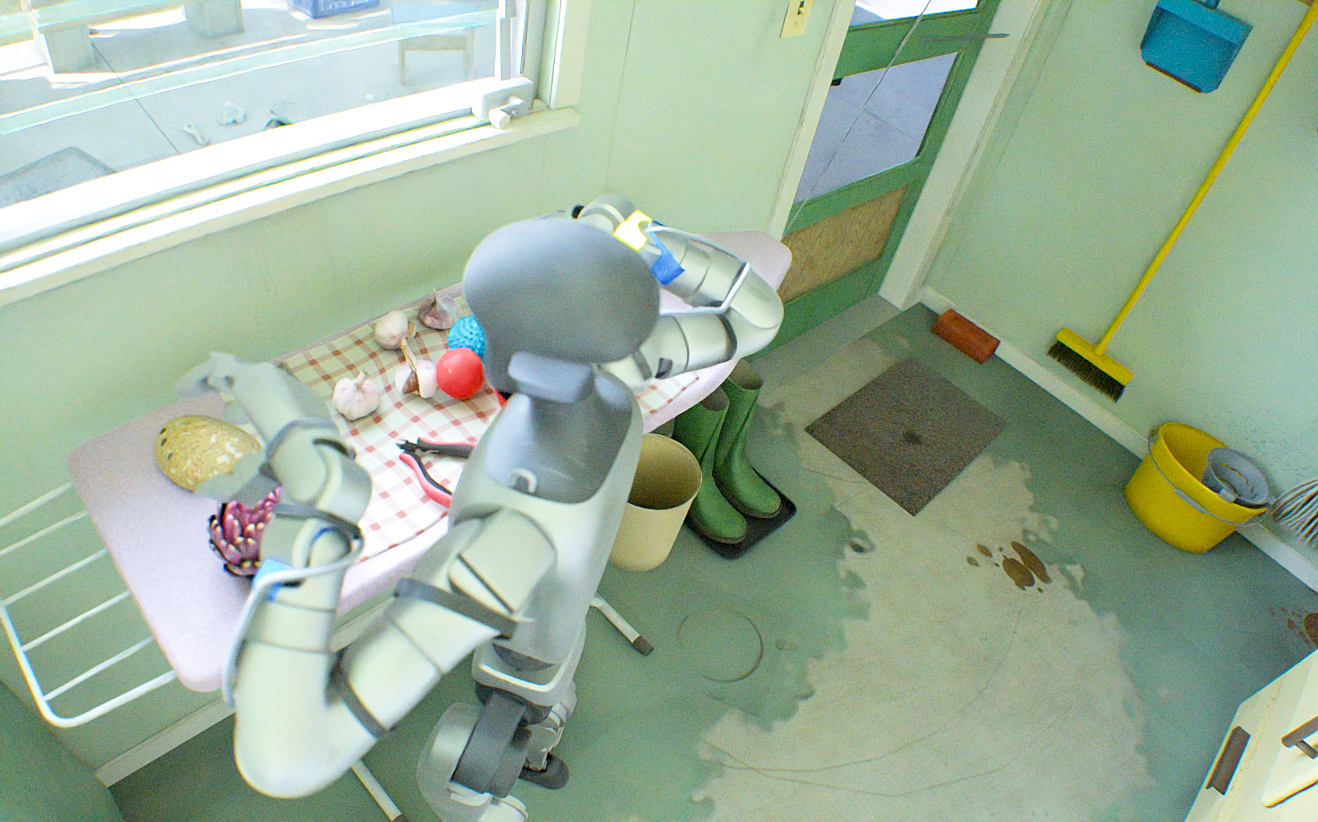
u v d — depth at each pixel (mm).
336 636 1633
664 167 1461
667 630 1860
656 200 1507
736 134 1549
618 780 1596
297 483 560
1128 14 2063
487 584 603
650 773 1618
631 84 1265
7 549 793
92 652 1169
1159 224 2253
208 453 870
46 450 916
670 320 840
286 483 568
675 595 1929
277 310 1059
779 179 1766
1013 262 2653
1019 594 2106
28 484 922
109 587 1122
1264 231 2046
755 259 1387
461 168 1136
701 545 2044
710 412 1883
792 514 2137
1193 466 2402
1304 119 1859
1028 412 2646
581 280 551
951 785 1701
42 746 1067
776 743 1710
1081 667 1973
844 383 2576
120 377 939
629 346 572
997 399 2663
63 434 922
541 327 558
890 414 2502
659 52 1261
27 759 950
